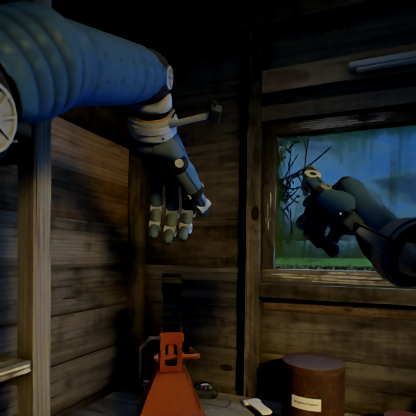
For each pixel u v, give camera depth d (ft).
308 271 3.554
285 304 3.731
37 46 0.926
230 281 3.939
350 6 3.332
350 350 3.507
